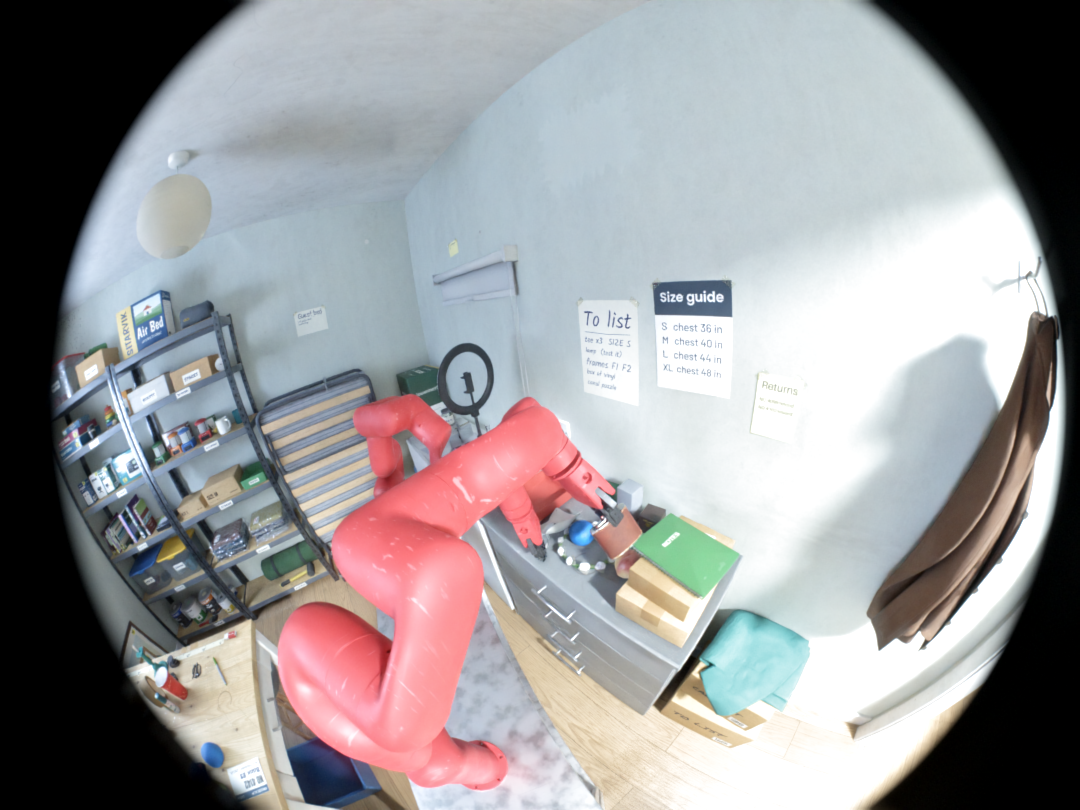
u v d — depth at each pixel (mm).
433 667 140
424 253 1572
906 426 322
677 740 631
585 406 1002
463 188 1083
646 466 887
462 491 284
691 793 396
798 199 362
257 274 1073
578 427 1065
